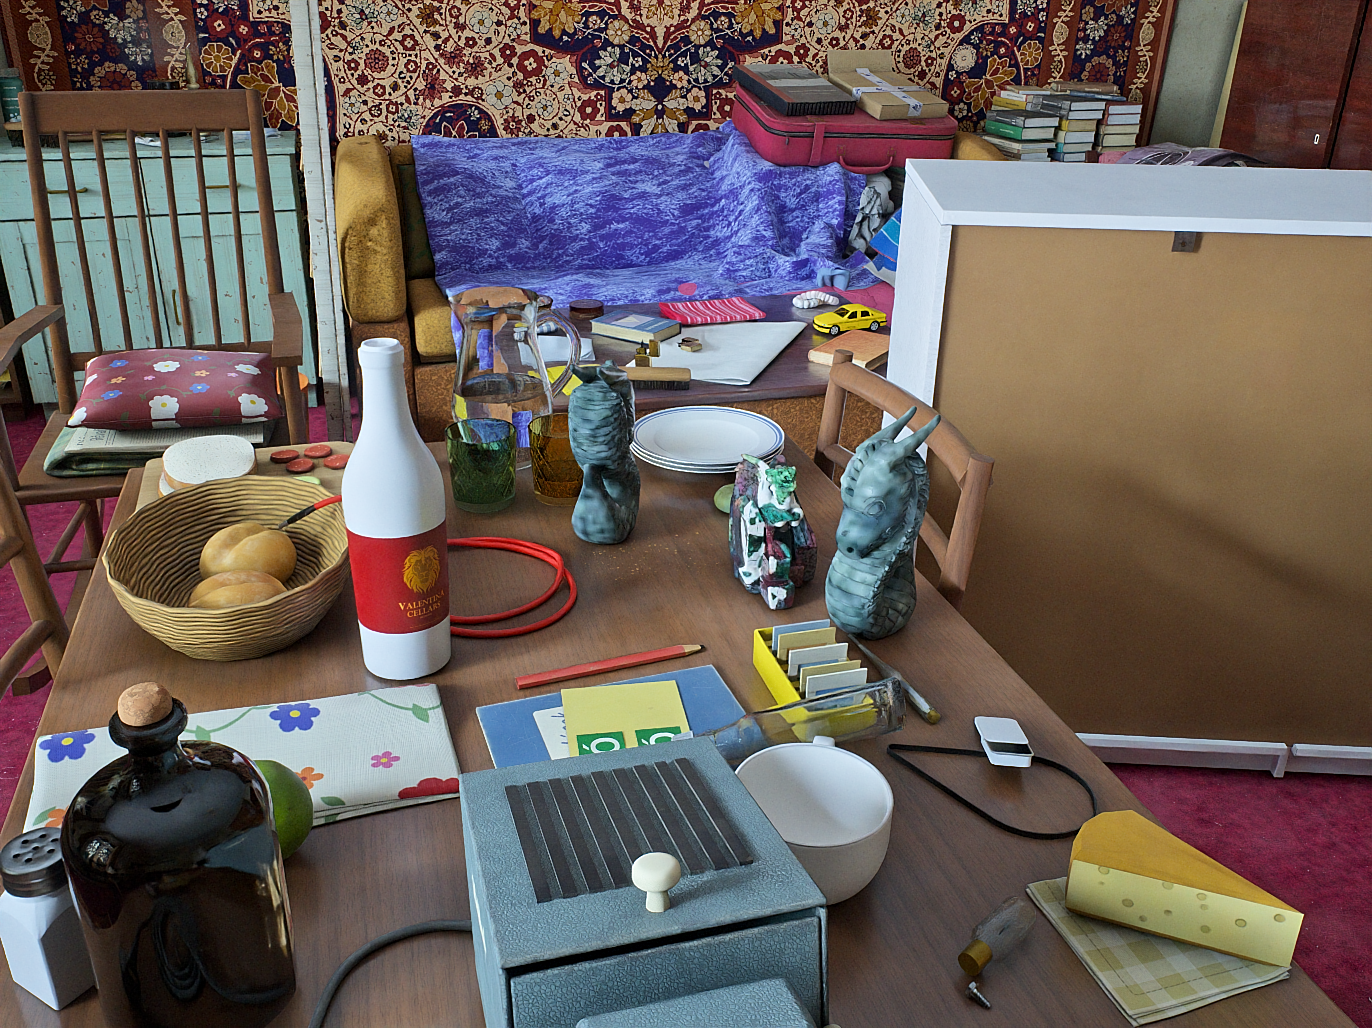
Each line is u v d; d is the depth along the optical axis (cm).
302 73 286.3
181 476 126.9
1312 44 345.4
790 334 285.4
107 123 247.2
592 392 116.9
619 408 117.1
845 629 107.4
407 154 361.6
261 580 106.0
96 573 116.9
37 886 66.4
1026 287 177.7
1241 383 181.9
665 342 282.2
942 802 87.4
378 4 364.0
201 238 341.5
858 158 369.2
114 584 99.5
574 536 125.9
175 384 230.2
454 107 382.6
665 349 277.3
